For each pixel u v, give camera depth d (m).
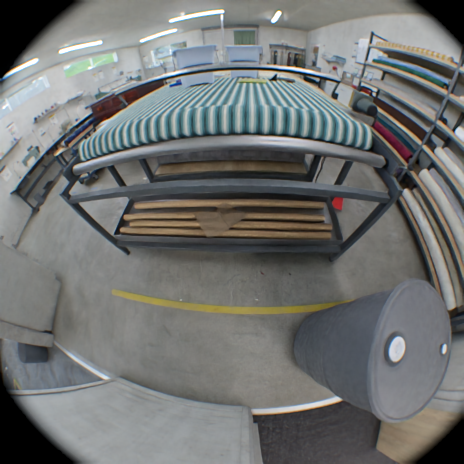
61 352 0.602
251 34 3.256
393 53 0.725
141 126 0.479
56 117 1.588
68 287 0.951
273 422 0.558
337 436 0.415
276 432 0.509
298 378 0.724
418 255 1.116
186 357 0.801
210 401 0.646
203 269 1.121
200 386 0.700
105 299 0.951
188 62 0.742
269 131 0.509
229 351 0.835
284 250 0.980
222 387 0.705
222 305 0.992
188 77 0.852
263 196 1.165
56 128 1.724
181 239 0.965
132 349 0.783
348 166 0.873
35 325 0.502
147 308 0.954
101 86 2.574
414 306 0.287
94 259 1.128
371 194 0.533
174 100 0.686
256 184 0.539
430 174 0.913
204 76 0.891
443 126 0.550
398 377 0.191
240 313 0.965
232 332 0.900
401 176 1.296
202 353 0.822
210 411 0.551
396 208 1.448
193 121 0.483
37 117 1.046
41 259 1.065
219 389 0.696
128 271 1.091
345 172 0.917
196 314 0.956
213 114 0.474
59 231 1.298
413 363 0.198
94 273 1.057
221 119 0.483
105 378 0.610
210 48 0.694
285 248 0.987
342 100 2.151
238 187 0.548
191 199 1.197
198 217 1.043
